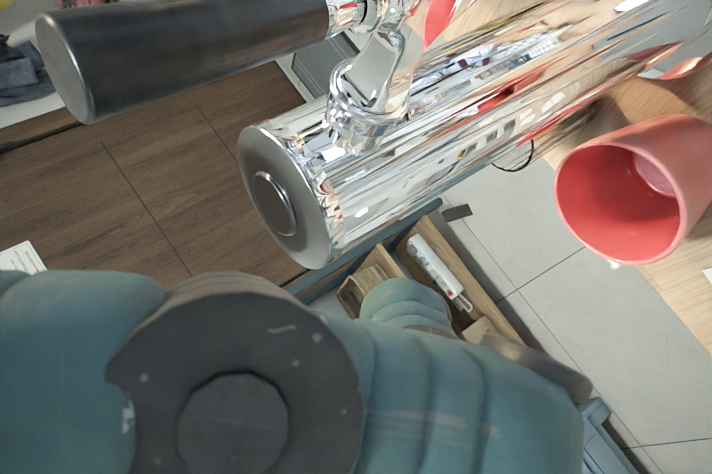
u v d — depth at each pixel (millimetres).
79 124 2161
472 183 1906
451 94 300
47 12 136
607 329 1745
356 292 2109
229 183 2227
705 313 556
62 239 1974
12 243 1926
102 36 136
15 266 1900
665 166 412
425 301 91
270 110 2414
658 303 1556
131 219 2066
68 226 1997
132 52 140
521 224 1817
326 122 265
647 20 378
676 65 454
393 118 248
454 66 309
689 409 1650
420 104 291
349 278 1925
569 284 1779
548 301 1890
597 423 1874
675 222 483
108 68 137
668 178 412
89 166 2102
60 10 138
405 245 2206
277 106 2432
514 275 1961
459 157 306
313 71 2333
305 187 258
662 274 572
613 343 1754
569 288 1787
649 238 483
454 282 2028
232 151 2287
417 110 289
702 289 546
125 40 139
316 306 2125
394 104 248
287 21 168
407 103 255
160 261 2034
